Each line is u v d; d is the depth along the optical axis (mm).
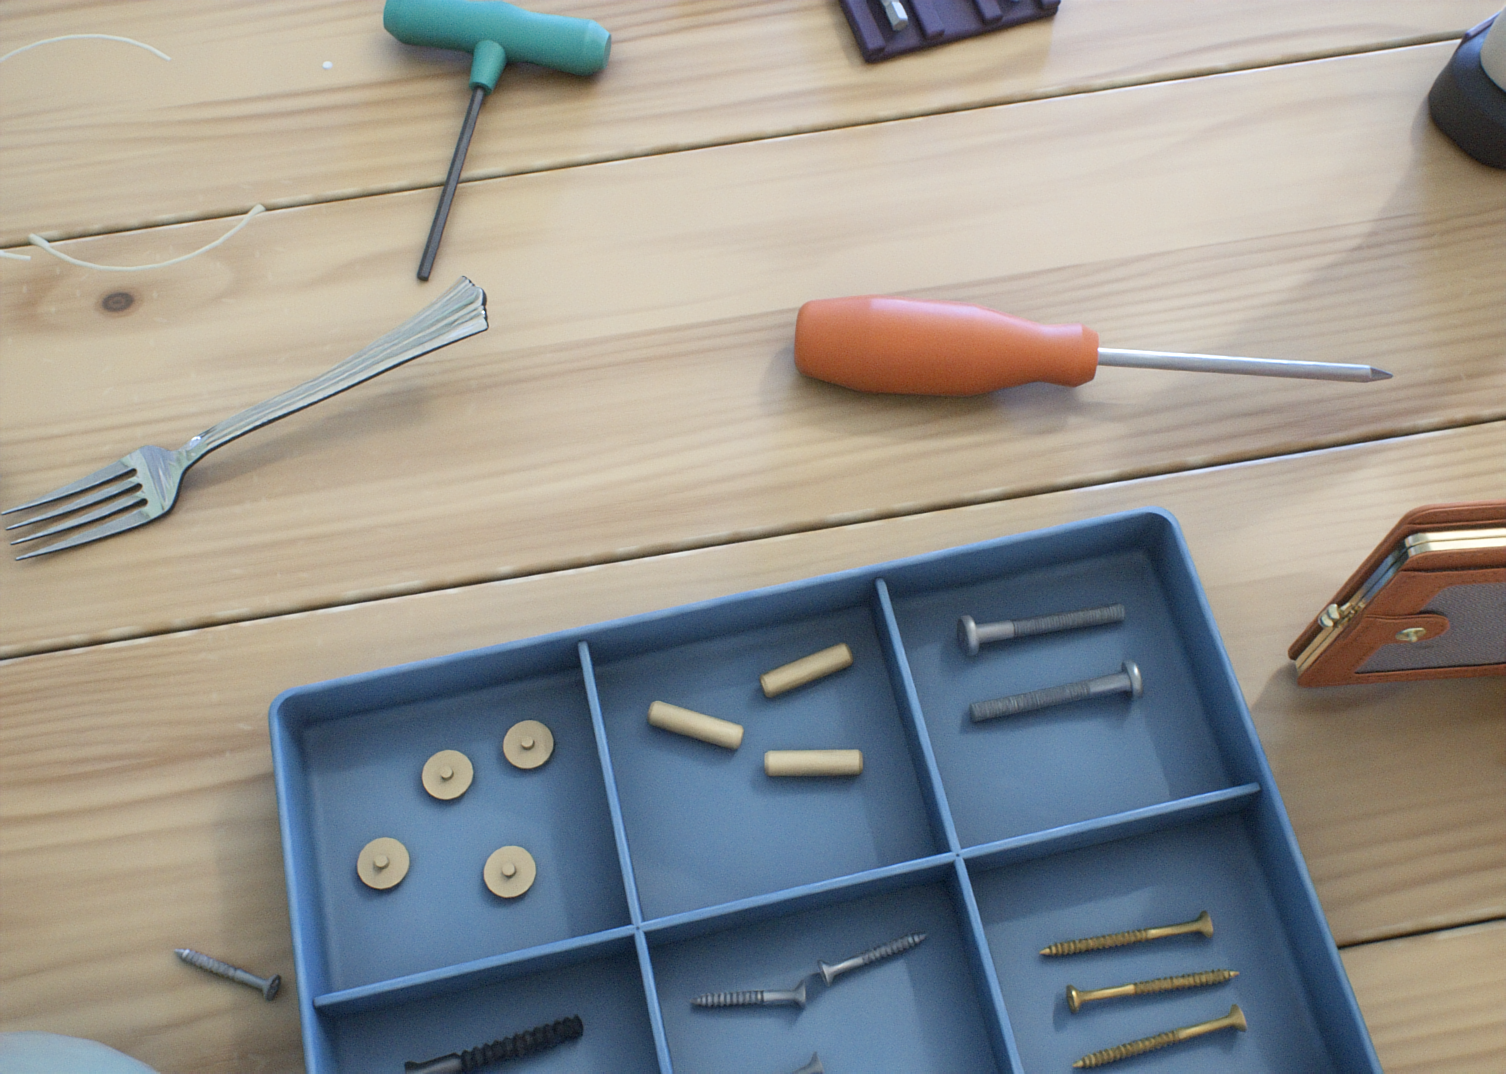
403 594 522
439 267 571
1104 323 559
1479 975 467
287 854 452
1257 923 470
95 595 520
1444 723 498
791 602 493
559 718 498
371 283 569
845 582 488
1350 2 618
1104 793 487
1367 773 492
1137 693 489
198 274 571
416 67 609
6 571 524
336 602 520
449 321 526
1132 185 583
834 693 501
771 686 493
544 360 555
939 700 500
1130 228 576
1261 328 558
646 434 543
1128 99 599
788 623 508
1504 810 487
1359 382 528
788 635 509
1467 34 581
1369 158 587
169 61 611
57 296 568
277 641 513
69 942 474
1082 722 496
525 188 585
